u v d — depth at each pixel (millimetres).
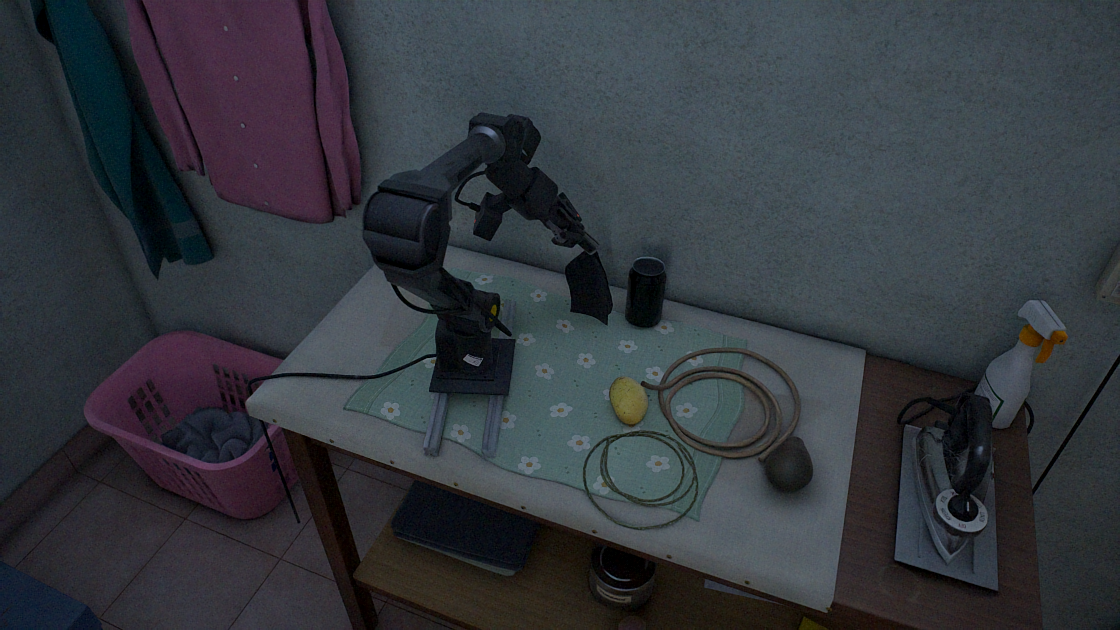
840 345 1358
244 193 1635
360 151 1522
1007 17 967
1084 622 1580
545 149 1358
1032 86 1005
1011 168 1081
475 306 1122
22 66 1672
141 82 1632
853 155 1158
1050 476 1383
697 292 1428
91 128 1568
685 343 1351
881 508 1106
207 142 1567
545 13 1202
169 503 2016
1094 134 1011
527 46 1248
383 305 1420
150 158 1683
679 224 1351
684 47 1153
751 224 1298
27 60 1679
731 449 1174
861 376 1301
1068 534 1450
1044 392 1282
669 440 1183
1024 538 1066
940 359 1320
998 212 1127
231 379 2113
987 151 1079
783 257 1314
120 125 1572
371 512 2010
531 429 1197
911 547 1038
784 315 1387
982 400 1052
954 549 1005
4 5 1596
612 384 1226
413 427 1195
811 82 1115
